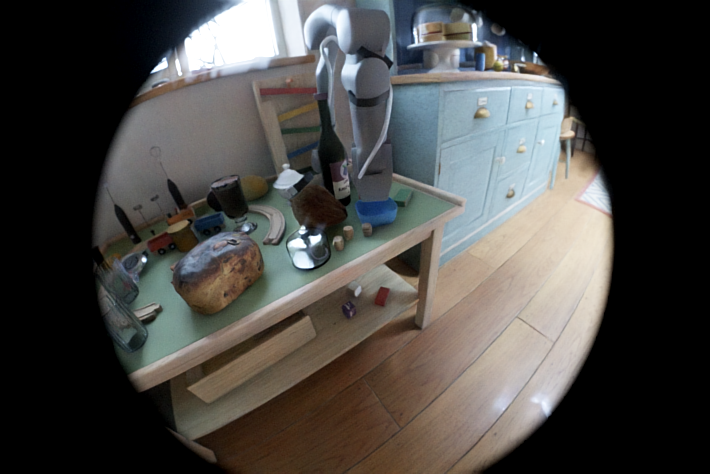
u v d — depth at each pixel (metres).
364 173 0.489
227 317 0.394
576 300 0.905
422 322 0.905
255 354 0.647
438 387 0.742
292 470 0.586
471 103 0.786
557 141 1.477
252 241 0.458
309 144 0.876
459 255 1.267
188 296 0.360
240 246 0.422
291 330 0.694
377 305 0.856
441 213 0.586
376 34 0.309
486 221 1.292
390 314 0.817
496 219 1.367
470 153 0.916
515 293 1.003
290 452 0.630
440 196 0.648
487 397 0.687
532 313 0.905
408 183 0.738
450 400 0.702
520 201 1.485
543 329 0.837
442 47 0.713
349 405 0.734
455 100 0.736
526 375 0.714
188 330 0.377
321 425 0.691
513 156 1.147
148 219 0.776
